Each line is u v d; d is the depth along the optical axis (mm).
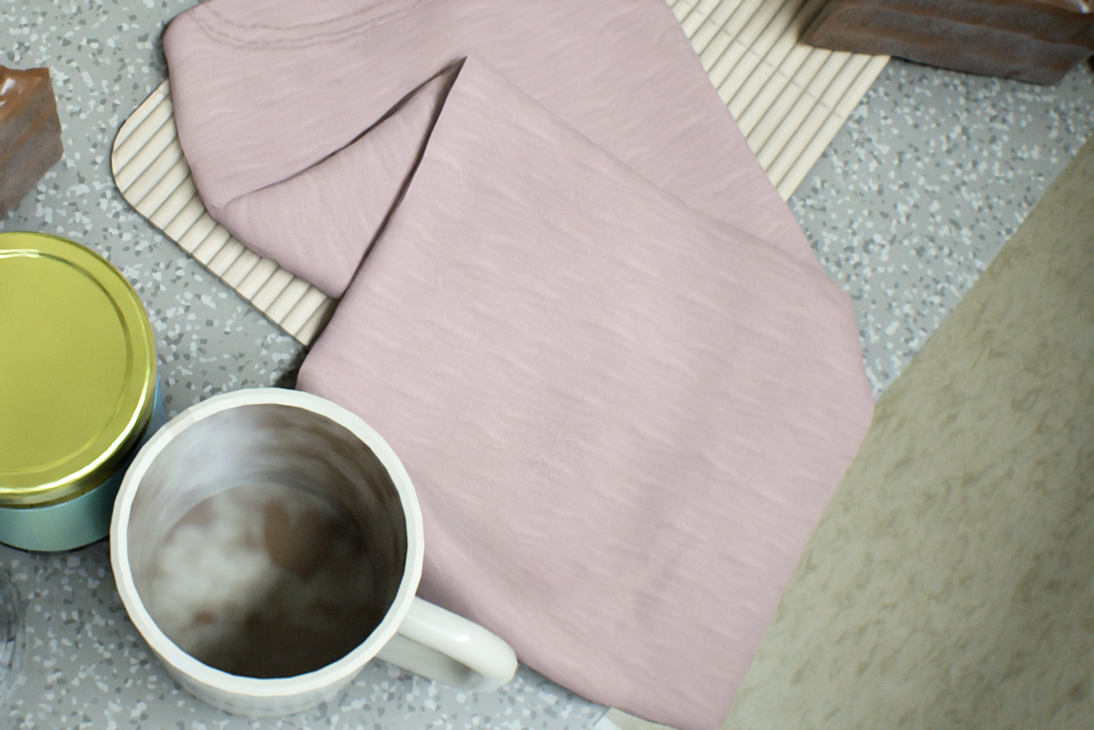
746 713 1382
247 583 503
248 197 534
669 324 530
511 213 533
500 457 518
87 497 449
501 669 431
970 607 1424
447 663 472
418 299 524
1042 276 1543
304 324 536
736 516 515
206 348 536
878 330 551
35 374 438
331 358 522
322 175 536
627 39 571
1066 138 582
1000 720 1387
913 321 552
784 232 549
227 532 508
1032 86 588
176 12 578
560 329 528
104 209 551
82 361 440
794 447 519
